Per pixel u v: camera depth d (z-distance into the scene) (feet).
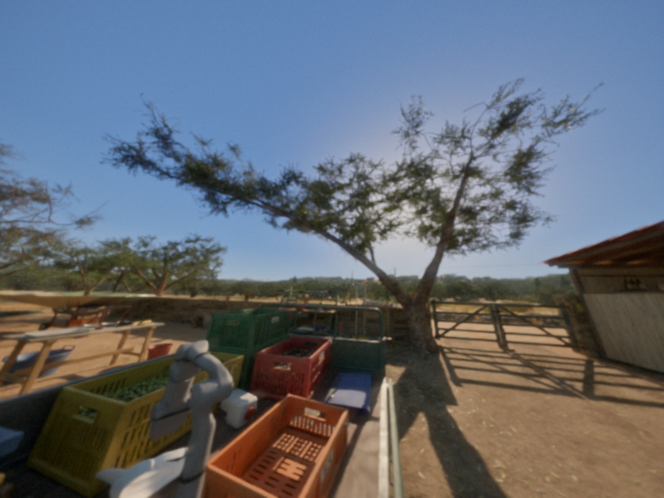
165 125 6.206
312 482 1.505
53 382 6.649
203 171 7.551
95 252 18.178
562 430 4.936
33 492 1.735
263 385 3.512
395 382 7.401
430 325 14.097
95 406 2.003
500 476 3.603
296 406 2.668
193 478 1.223
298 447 2.281
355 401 3.162
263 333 4.162
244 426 2.664
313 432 2.486
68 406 2.128
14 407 1.981
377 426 2.741
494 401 6.233
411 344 12.382
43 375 6.960
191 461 1.247
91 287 16.161
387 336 14.316
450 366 9.292
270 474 1.932
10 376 5.734
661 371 8.915
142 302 22.043
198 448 1.276
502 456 4.062
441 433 4.693
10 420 1.957
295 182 11.724
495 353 11.734
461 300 78.398
